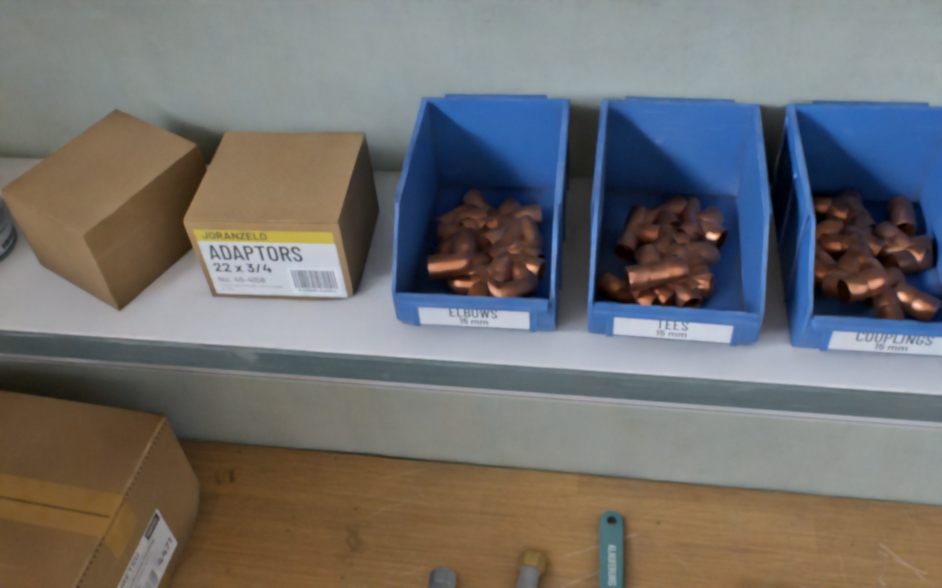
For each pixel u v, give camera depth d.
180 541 0.988
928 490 0.956
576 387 0.602
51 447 0.914
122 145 0.682
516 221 0.664
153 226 0.665
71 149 0.684
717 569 0.935
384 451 1.067
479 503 1.012
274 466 1.069
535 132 0.682
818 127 0.640
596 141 0.707
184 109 0.749
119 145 0.682
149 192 0.651
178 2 0.677
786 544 0.948
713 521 0.973
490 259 0.647
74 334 0.655
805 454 0.945
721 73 0.648
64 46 0.723
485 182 0.723
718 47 0.635
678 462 0.990
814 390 0.568
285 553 0.989
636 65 0.655
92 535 0.839
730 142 0.660
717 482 1.005
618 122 0.664
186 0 0.675
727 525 0.968
